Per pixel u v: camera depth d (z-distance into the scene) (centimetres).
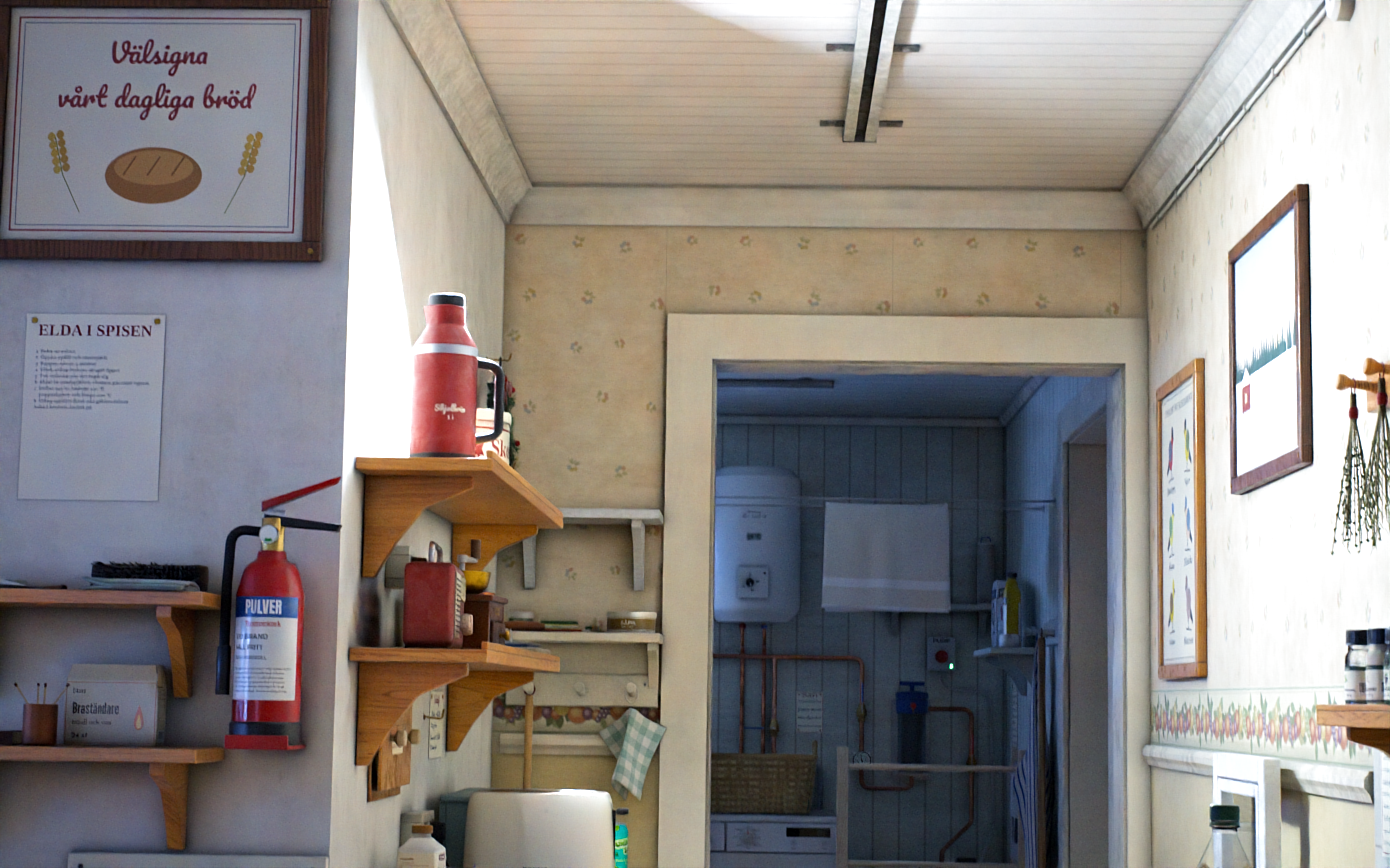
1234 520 433.2
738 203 541.8
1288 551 387.4
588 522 532.8
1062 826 666.2
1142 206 532.1
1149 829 523.0
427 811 411.5
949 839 845.7
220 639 332.9
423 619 356.1
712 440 539.0
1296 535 381.7
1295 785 375.4
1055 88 450.1
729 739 852.8
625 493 538.2
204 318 347.6
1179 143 477.1
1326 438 361.7
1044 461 739.4
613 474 538.8
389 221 382.8
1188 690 478.8
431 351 365.0
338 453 344.4
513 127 488.2
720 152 507.4
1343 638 349.4
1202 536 461.0
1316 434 368.4
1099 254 540.9
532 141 500.2
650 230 545.3
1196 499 462.0
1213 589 453.0
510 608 536.0
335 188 349.2
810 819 789.3
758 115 474.7
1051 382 723.3
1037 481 758.4
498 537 460.6
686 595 532.9
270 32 351.2
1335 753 353.5
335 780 341.4
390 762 377.1
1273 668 397.9
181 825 335.9
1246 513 422.3
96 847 338.8
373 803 374.3
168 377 346.7
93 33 352.1
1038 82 446.0
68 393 346.8
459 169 466.0
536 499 418.0
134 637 342.3
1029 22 406.8
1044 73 439.5
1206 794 457.6
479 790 420.0
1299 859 376.6
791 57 431.5
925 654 853.9
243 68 350.7
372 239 366.9
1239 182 432.4
